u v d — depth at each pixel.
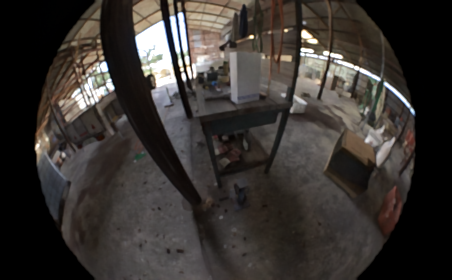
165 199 0.992
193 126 2.004
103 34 0.102
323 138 1.536
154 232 0.713
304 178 1.064
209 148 0.695
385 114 0.697
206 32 9.150
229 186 1.103
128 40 0.181
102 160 1.411
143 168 1.302
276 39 0.476
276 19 0.383
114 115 1.395
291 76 0.500
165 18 0.932
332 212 0.688
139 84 0.288
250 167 0.992
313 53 6.951
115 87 0.233
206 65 4.146
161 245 0.628
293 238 0.630
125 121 2.615
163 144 0.460
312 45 5.368
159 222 0.798
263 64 0.705
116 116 1.450
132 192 1.015
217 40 10.083
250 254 0.595
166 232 0.732
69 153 1.435
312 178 1.043
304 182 1.027
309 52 7.250
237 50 1.030
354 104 3.159
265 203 0.929
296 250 0.539
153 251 0.566
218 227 0.794
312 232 0.617
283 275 0.392
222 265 0.536
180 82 1.717
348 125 1.808
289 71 0.500
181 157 1.443
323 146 1.398
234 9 3.890
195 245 0.667
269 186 1.060
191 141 1.688
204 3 3.324
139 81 0.284
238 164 1.003
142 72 0.292
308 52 7.408
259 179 1.136
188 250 0.628
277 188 1.030
